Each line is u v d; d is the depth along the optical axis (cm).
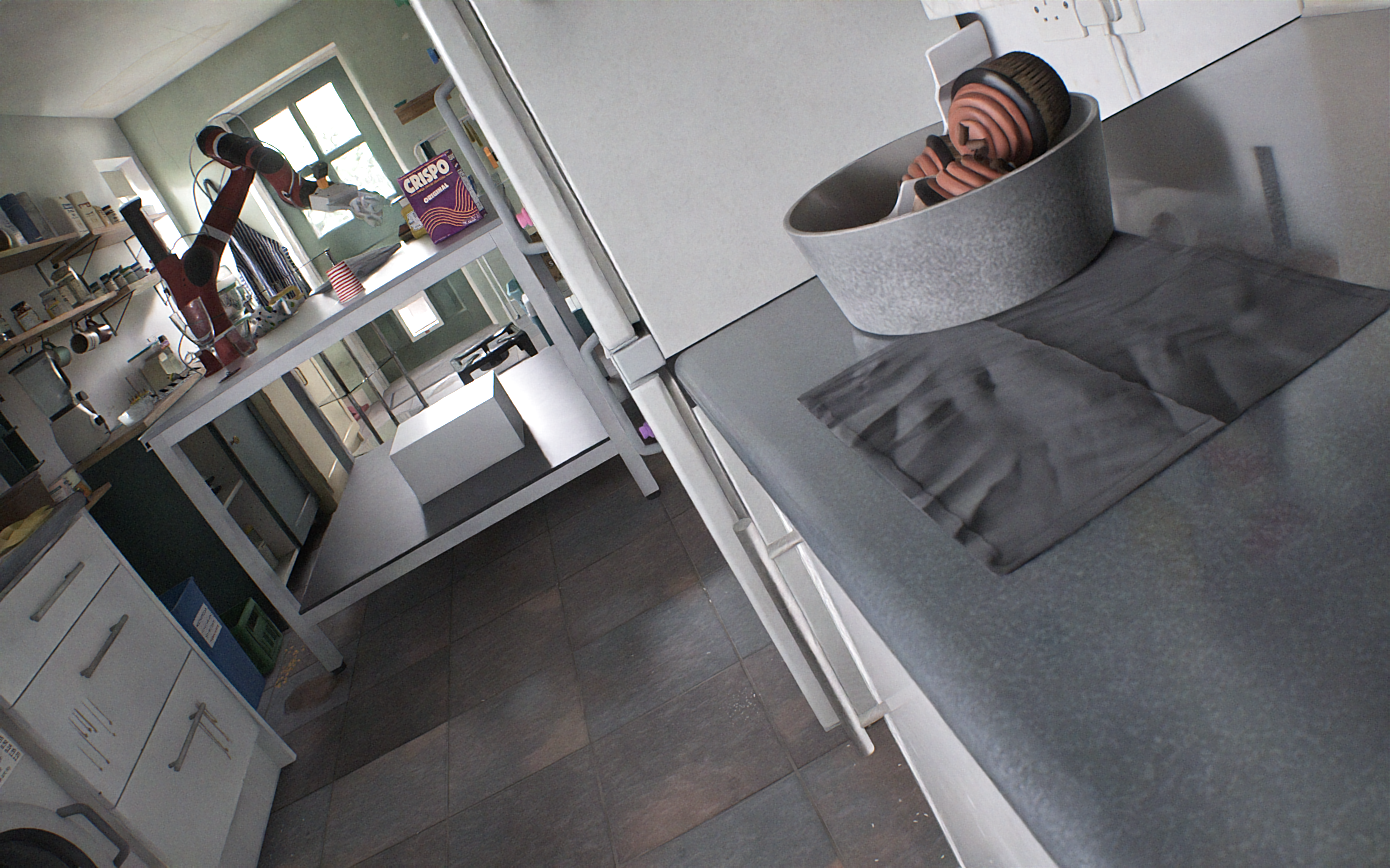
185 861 160.0
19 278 304.4
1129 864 17.8
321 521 389.5
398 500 287.6
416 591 279.2
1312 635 20.0
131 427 272.9
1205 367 31.4
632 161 105.0
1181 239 41.2
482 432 268.7
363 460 353.2
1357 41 53.2
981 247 41.3
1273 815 16.8
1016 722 22.8
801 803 138.6
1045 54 103.4
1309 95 49.0
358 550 265.3
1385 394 25.4
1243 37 72.3
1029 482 31.2
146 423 269.0
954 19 107.6
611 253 108.1
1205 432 28.4
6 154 333.2
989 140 45.1
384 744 210.0
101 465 269.2
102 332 319.1
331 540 286.2
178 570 286.9
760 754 152.4
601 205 105.9
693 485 120.7
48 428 281.6
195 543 285.4
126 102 452.5
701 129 105.5
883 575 31.0
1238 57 61.9
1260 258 36.1
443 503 264.6
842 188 56.0
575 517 271.0
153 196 477.7
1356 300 30.0
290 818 199.4
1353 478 23.4
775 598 61.7
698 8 100.6
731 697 169.1
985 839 52.1
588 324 430.9
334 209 246.4
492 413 267.4
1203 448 28.0
